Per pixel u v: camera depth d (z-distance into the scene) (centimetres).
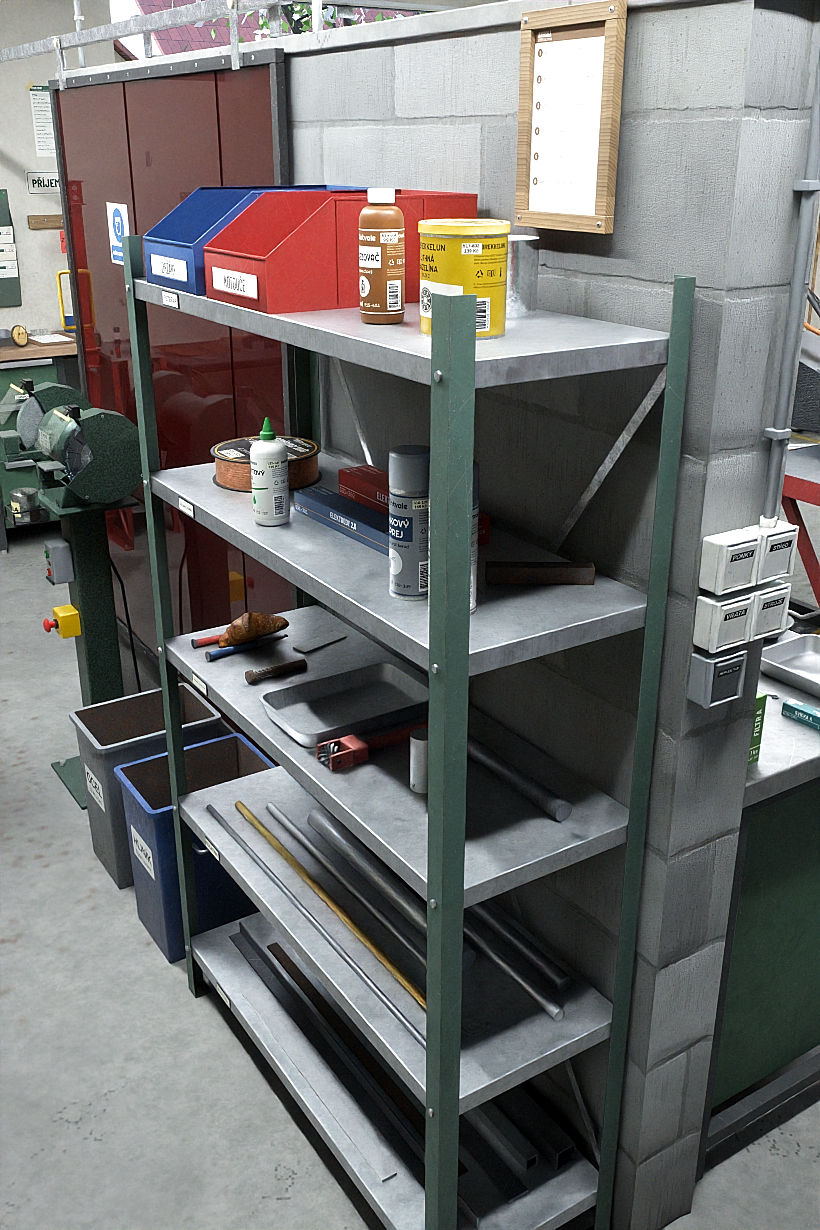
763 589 153.5
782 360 144.2
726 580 148.1
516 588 157.9
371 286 146.5
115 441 289.5
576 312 159.6
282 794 240.9
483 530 174.1
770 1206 205.8
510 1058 171.4
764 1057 215.7
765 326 142.4
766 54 128.4
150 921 272.7
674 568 153.7
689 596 152.5
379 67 187.6
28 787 339.4
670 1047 183.7
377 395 209.3
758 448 149.6
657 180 142.0
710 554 147.6
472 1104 166.2
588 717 175.8
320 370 225.4
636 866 168.9
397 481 148.0
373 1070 216.5
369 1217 203.6
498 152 166.5
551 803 165.5
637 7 138.2
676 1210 201.6
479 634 143.0
